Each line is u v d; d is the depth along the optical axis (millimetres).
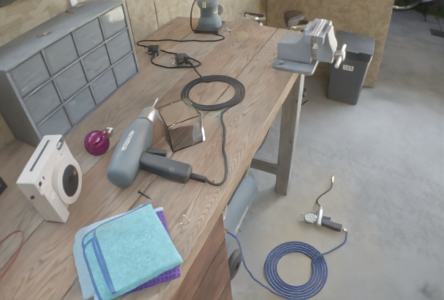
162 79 928
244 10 2004
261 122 756
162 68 979
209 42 1103
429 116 2155
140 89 894
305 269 1384
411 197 1634
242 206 1361
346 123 2129
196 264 653
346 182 1748
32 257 505
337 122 2141
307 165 1861
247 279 1366
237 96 831
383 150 1919
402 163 1827
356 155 1900
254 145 717
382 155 1887
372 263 1373
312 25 881
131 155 609
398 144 1952
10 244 524
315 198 1680
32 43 635
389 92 2397
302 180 1778
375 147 1943
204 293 768
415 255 1376
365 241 1463
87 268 477
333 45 878
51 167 535
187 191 612
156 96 862
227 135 727
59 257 507
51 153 536
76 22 705
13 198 609
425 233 1458
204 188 615
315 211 1618
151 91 882
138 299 454
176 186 622
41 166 509
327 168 1834
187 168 614
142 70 984
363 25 2150
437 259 1344
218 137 723
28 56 590
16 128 711
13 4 655
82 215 575
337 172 1807
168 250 493
